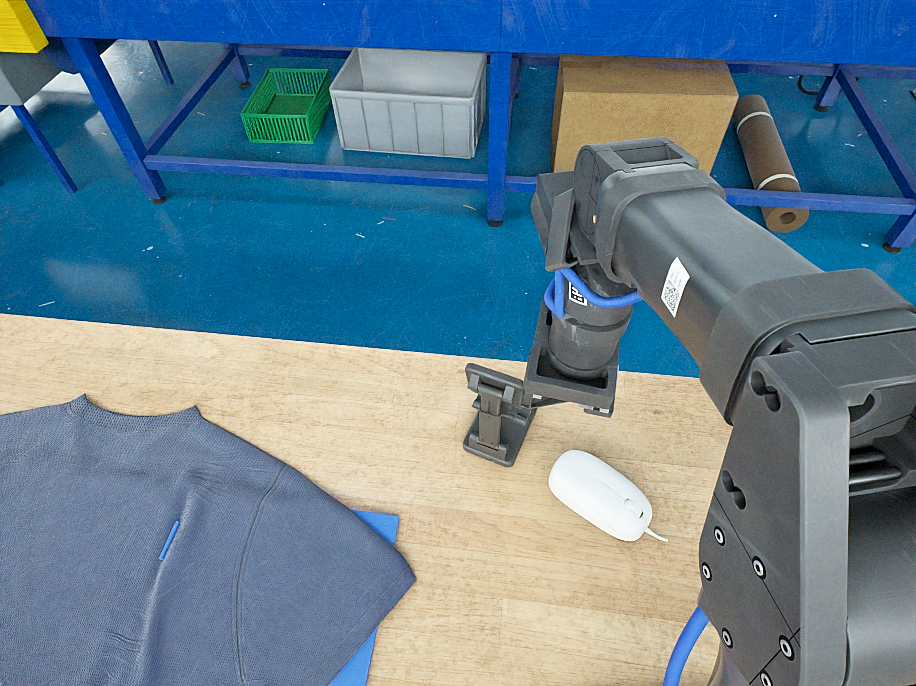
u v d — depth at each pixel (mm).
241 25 1676
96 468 660
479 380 565
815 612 170
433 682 523
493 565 588
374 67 2604
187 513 615
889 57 1505
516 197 2290
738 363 205
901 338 182
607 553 592
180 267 2088
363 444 680
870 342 182
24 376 759
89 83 1940
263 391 733
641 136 2122
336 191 2350
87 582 577
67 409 718
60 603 565
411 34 1629
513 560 590
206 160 2165
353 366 754
